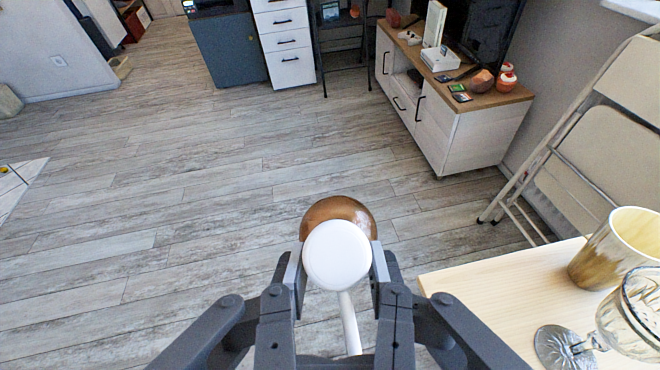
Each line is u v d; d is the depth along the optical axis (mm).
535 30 1154
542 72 1162
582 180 874
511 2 980
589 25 948
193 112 2174
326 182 1572
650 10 704
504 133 1263
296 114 2046
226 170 1702
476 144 1279
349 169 1626
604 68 776
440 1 1404
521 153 1366
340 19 1995
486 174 1520
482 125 1196
